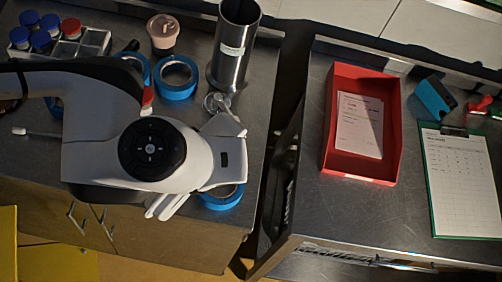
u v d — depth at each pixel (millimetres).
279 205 1676
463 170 1094
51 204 1107
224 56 1010
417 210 1022
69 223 1262
